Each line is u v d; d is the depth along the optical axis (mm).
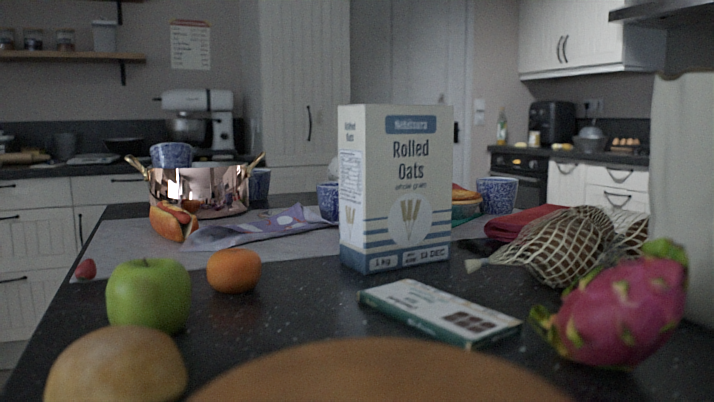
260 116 2444
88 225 2168
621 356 357
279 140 2433
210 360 404
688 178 453
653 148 486
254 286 568
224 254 555
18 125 2494
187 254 715
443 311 478
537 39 3391
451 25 3365
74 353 311
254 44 2478
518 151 3295
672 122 465
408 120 625
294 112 2440
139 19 2646
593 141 2848
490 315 467
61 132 2575
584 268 539
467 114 3497
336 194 910
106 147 2668
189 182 928
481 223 919
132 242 785
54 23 2498
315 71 2448
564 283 554
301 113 2453
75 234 2156
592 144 2856
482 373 232
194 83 2803
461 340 417
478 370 235
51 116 2558
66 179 2108
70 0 2509
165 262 465
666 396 343
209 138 2865
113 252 725
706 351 408
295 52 2397
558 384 363
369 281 602
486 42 3476
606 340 356
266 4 2312
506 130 3650
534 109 3528
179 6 2711
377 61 3207
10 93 2471
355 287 581
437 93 3404
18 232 2067
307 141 2486
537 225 600
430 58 3345
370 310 511
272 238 811
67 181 2111
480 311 477
